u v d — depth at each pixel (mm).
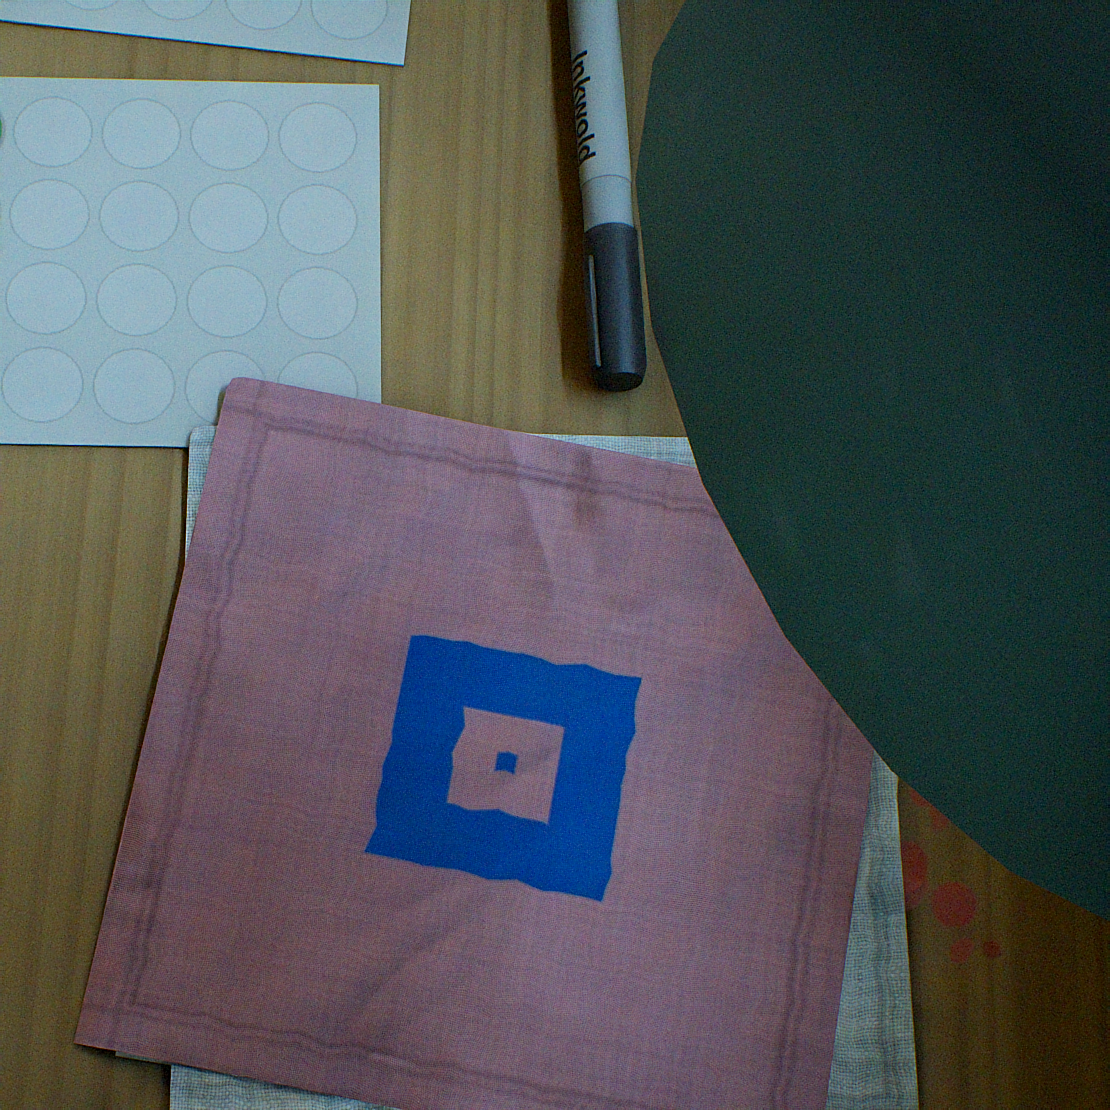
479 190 551
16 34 560
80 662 512
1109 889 250
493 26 565
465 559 519
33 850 499
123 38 561
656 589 518
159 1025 485
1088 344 215
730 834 501
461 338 539
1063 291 215
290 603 514
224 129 553
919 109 227
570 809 502
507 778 504
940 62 227
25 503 523
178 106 554
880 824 504
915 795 509
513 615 515
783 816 503
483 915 494
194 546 518
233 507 521
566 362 538
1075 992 497
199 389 532
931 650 234
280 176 550
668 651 514
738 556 521
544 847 499
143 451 528
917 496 228
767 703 510
